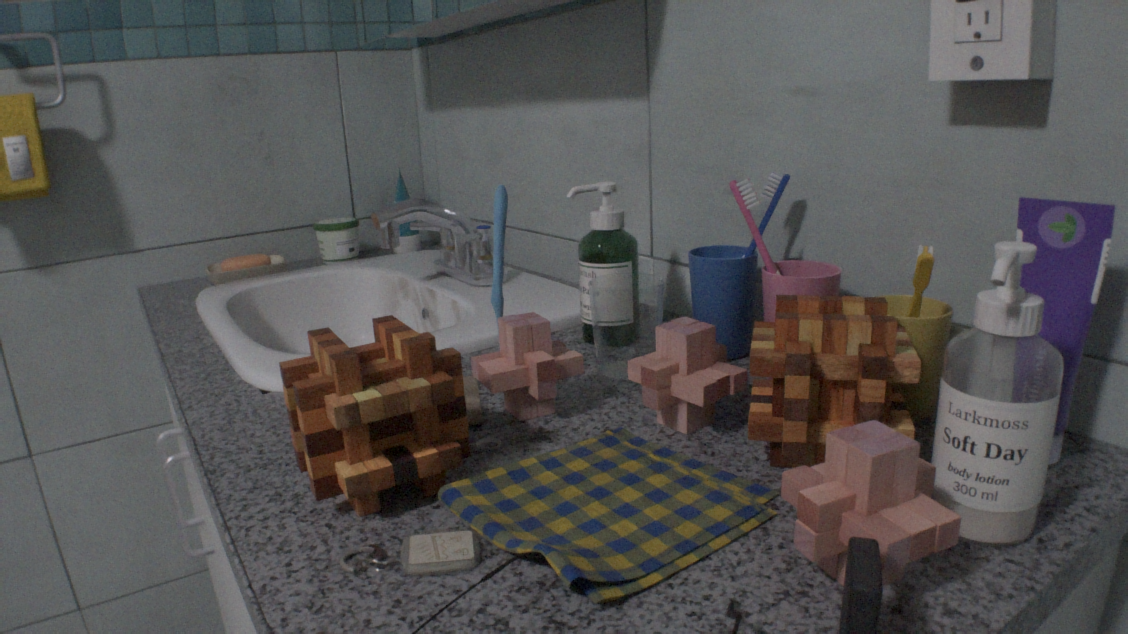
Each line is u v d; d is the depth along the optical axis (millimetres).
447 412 475
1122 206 448
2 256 1028
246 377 692
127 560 1216
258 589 379
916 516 333
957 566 366
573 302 861
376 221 929
